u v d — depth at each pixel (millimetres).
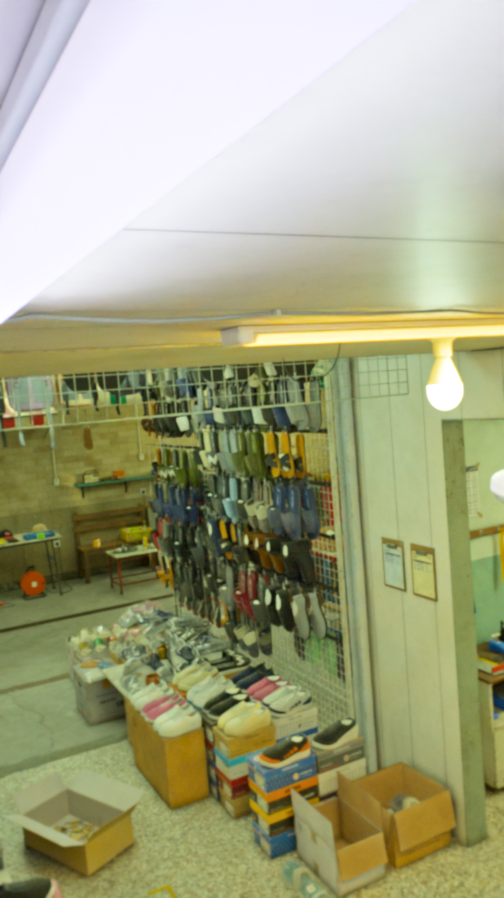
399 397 3594
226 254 618
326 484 4117
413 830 3377
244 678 4466
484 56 273
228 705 4087
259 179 408
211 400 5010
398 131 348
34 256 418
